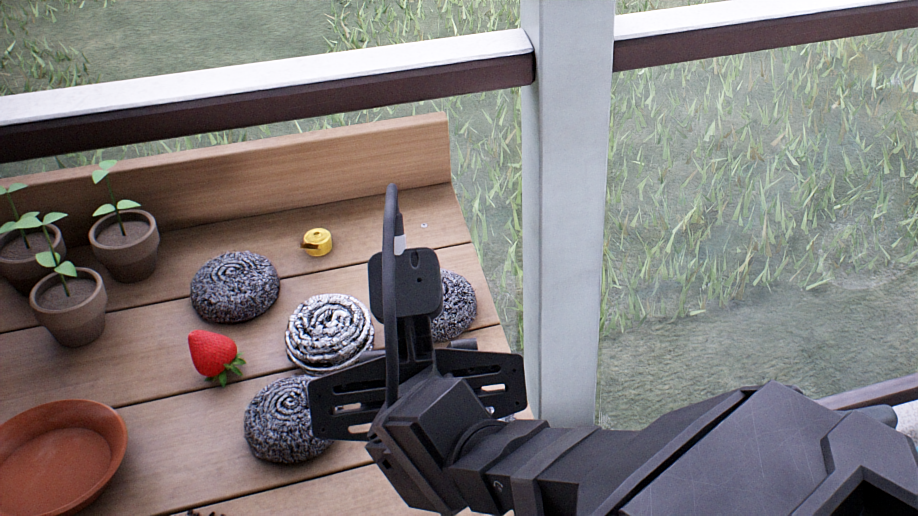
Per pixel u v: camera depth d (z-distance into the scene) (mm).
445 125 1152
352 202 1162
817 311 2239
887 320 2228
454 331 997
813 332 2188
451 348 741
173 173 1069
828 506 362
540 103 1233
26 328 990
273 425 872
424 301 698
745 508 368
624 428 1960
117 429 873
